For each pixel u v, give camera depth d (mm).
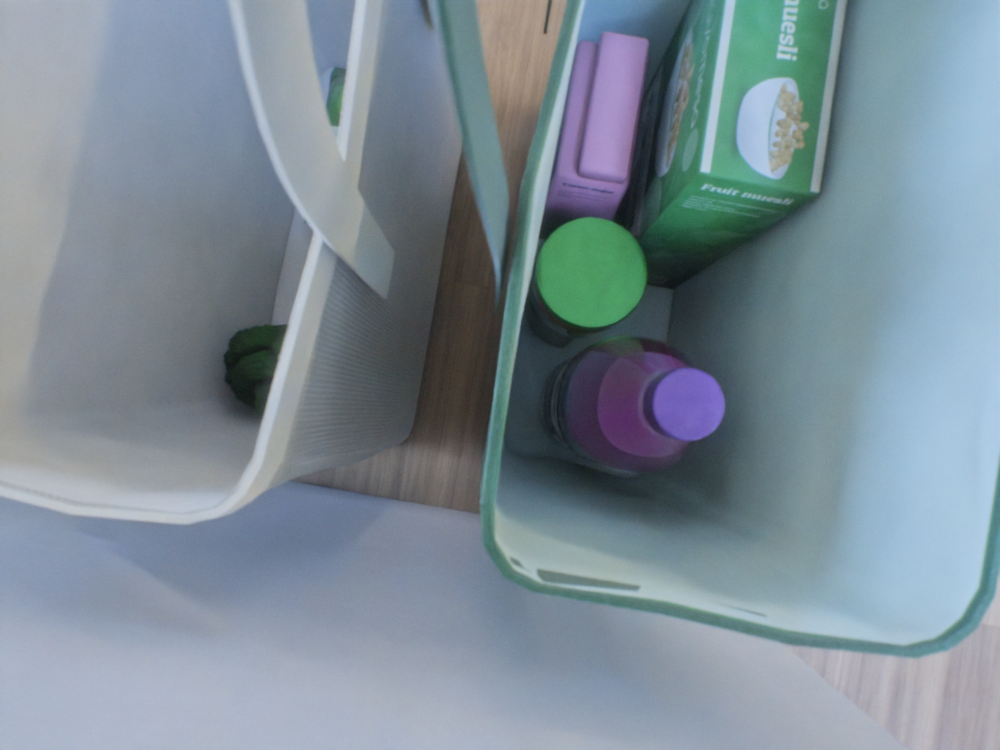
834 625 171
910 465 196
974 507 169
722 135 274
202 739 142
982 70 195
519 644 234
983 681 495
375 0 187
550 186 389
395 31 229
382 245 240
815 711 216
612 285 362
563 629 259
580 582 171
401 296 359
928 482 187
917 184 220
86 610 198
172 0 307
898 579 186
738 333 356
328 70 510
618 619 285
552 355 501
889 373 216
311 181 139
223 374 433
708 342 412
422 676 194
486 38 515
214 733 145
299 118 119
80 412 296
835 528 226
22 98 228
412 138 298
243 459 303
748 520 298
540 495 336
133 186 301
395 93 246
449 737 161
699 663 244
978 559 163
